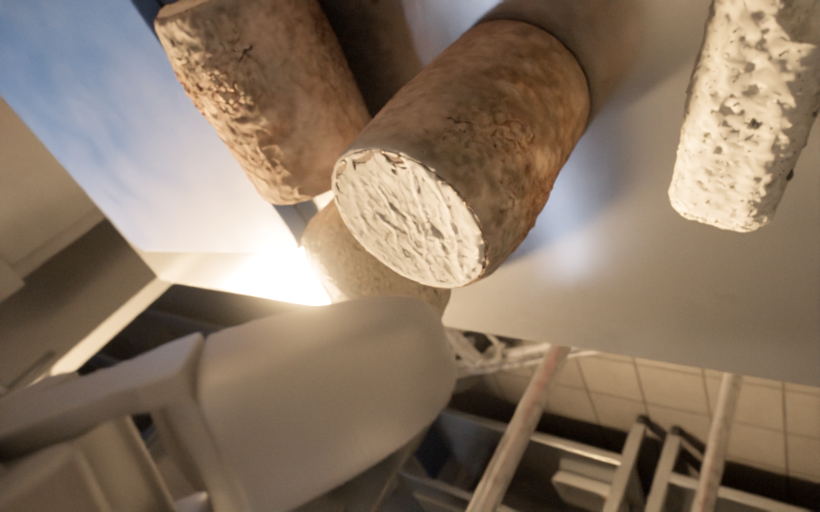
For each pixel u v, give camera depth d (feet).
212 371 0.222
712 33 0.415
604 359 5.967
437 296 1.110
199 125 1.180
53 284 5.587
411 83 0.660
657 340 0.988
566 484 6.903
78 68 1.277
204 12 0.698
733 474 6.177
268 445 0.219
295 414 0.221
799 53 0.391
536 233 0.962
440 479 8.695
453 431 7.592
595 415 6.784
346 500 9.040
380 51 0.868
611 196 0.832
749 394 5.222
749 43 0.401
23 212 4.599
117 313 4.459
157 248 1.798
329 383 0.225
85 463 0.198
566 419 7.190
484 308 1.190
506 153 0.582
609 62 0.697
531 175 0.608
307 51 0.767
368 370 0.231
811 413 4.989
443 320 1.307
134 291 4.638
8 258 4.535
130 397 0.211
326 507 9.078
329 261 0.953
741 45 0.404
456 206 0.558
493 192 0.567
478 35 0.702
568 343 1.124
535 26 0.710
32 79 1.434
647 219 0.827
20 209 4.582
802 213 0.702
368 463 0.240
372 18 0.834
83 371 17.247
